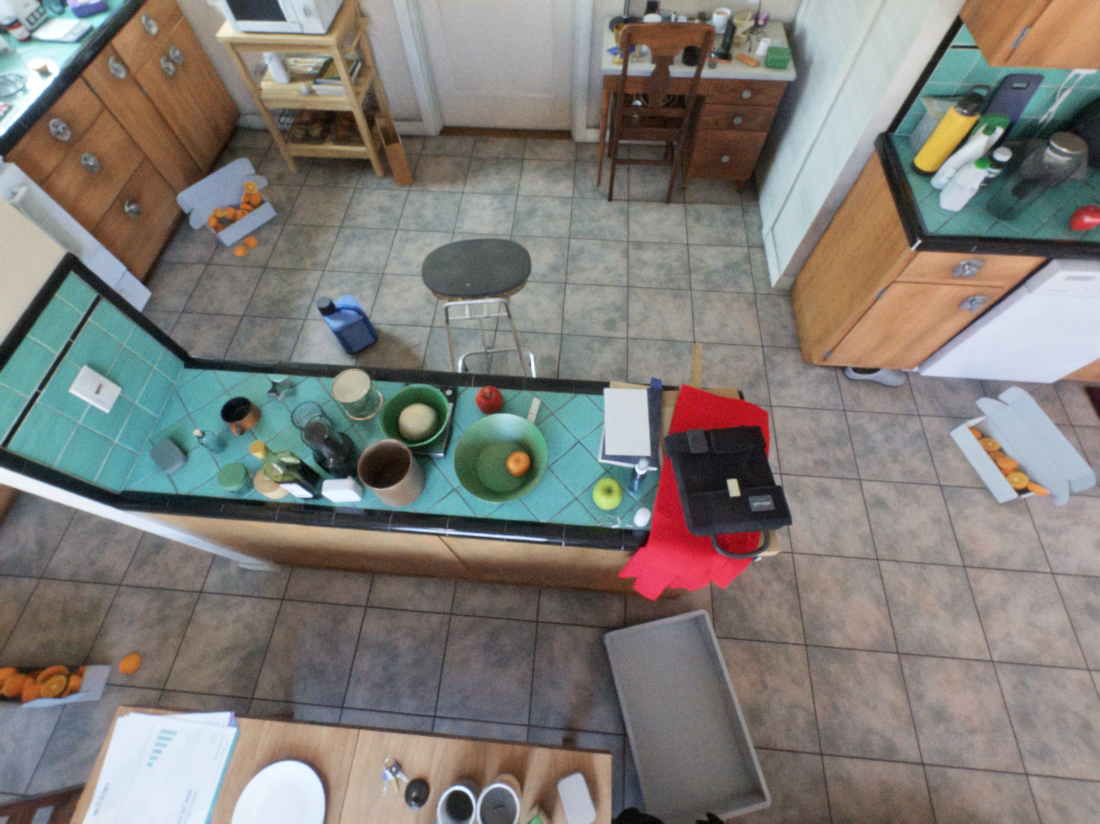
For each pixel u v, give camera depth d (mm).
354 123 3213
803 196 2476
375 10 2809
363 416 1391
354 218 3074
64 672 1834
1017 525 2143
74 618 2018
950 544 2109
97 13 2484
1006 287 1885
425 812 1122
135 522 1448
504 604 2021
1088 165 1833
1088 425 2359
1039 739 1786
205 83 3090
